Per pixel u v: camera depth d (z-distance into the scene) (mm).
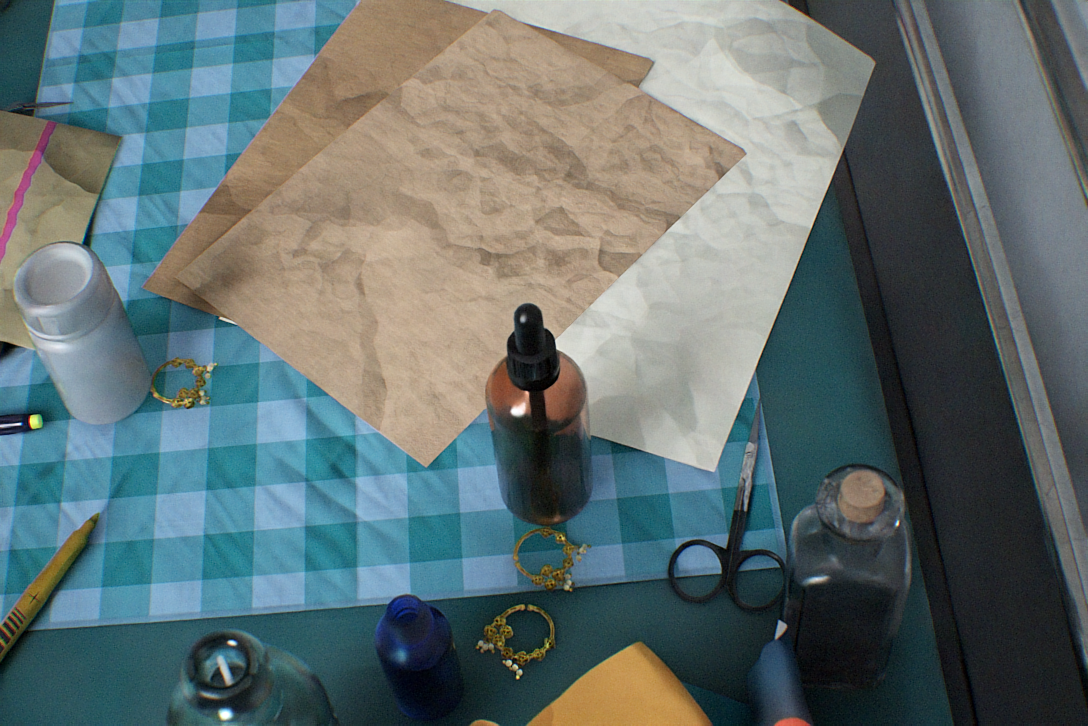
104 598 764
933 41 827
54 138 928
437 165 904
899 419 1429
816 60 950
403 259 866
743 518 762
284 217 889
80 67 978
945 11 1138
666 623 738
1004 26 997
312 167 908
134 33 992
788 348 821
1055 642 1008
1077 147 571
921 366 1339
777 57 941
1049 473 673
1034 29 606
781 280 844
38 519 792
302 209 891
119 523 787
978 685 1224
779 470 780
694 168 891
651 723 630
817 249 858
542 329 677
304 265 868
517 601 750
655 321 834
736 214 872
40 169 910
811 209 871
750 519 765
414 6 982
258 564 769
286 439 809
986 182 1082
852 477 611
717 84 929
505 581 755
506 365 699
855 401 802
